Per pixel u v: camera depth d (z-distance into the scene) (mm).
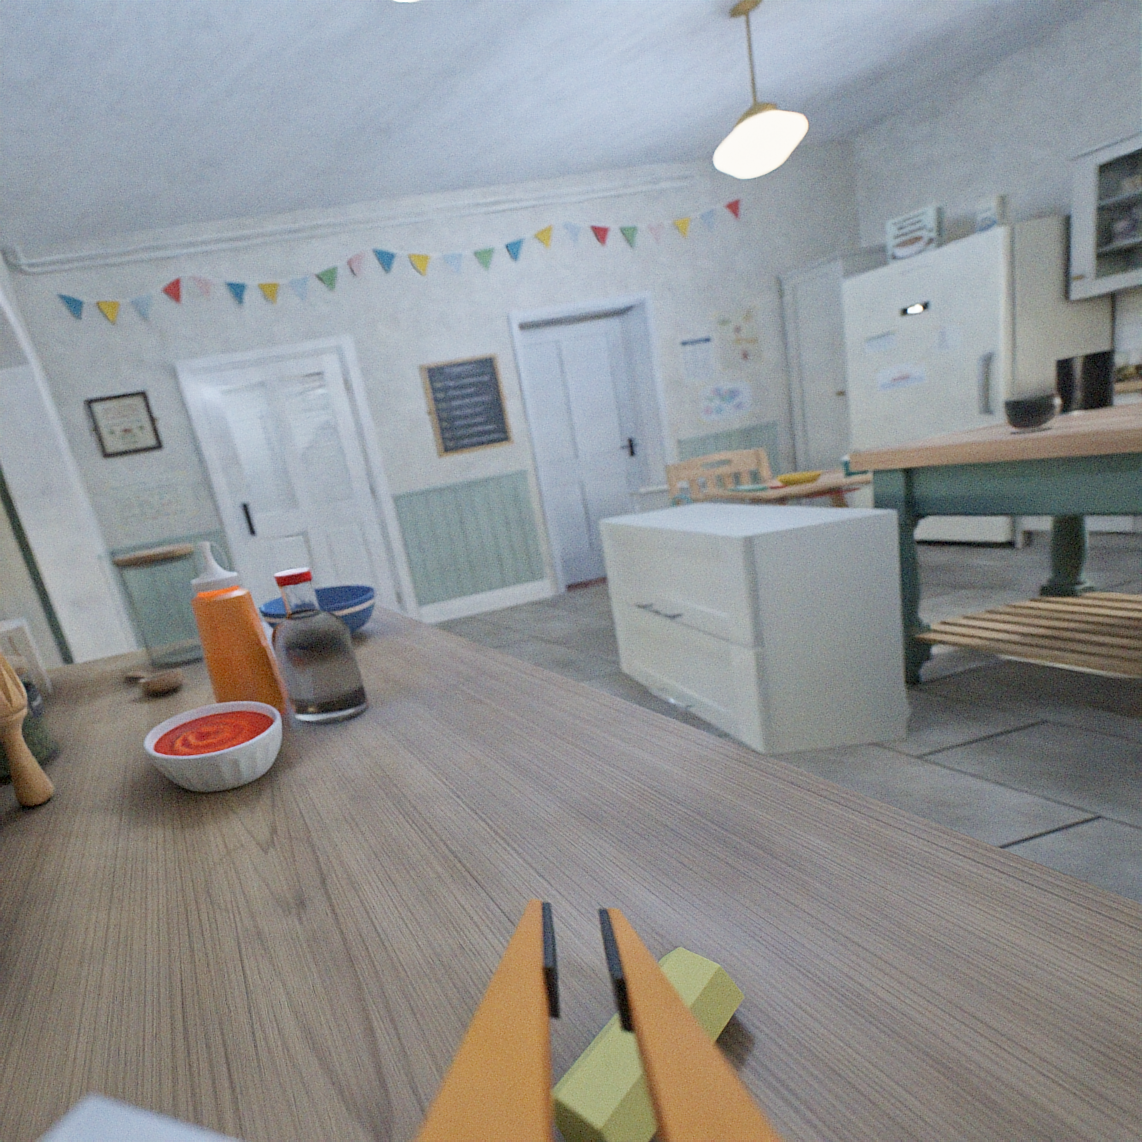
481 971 225
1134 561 2515
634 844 278
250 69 2029
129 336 3105
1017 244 2661
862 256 3290
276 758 441
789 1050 177
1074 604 1815
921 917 213
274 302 3166
